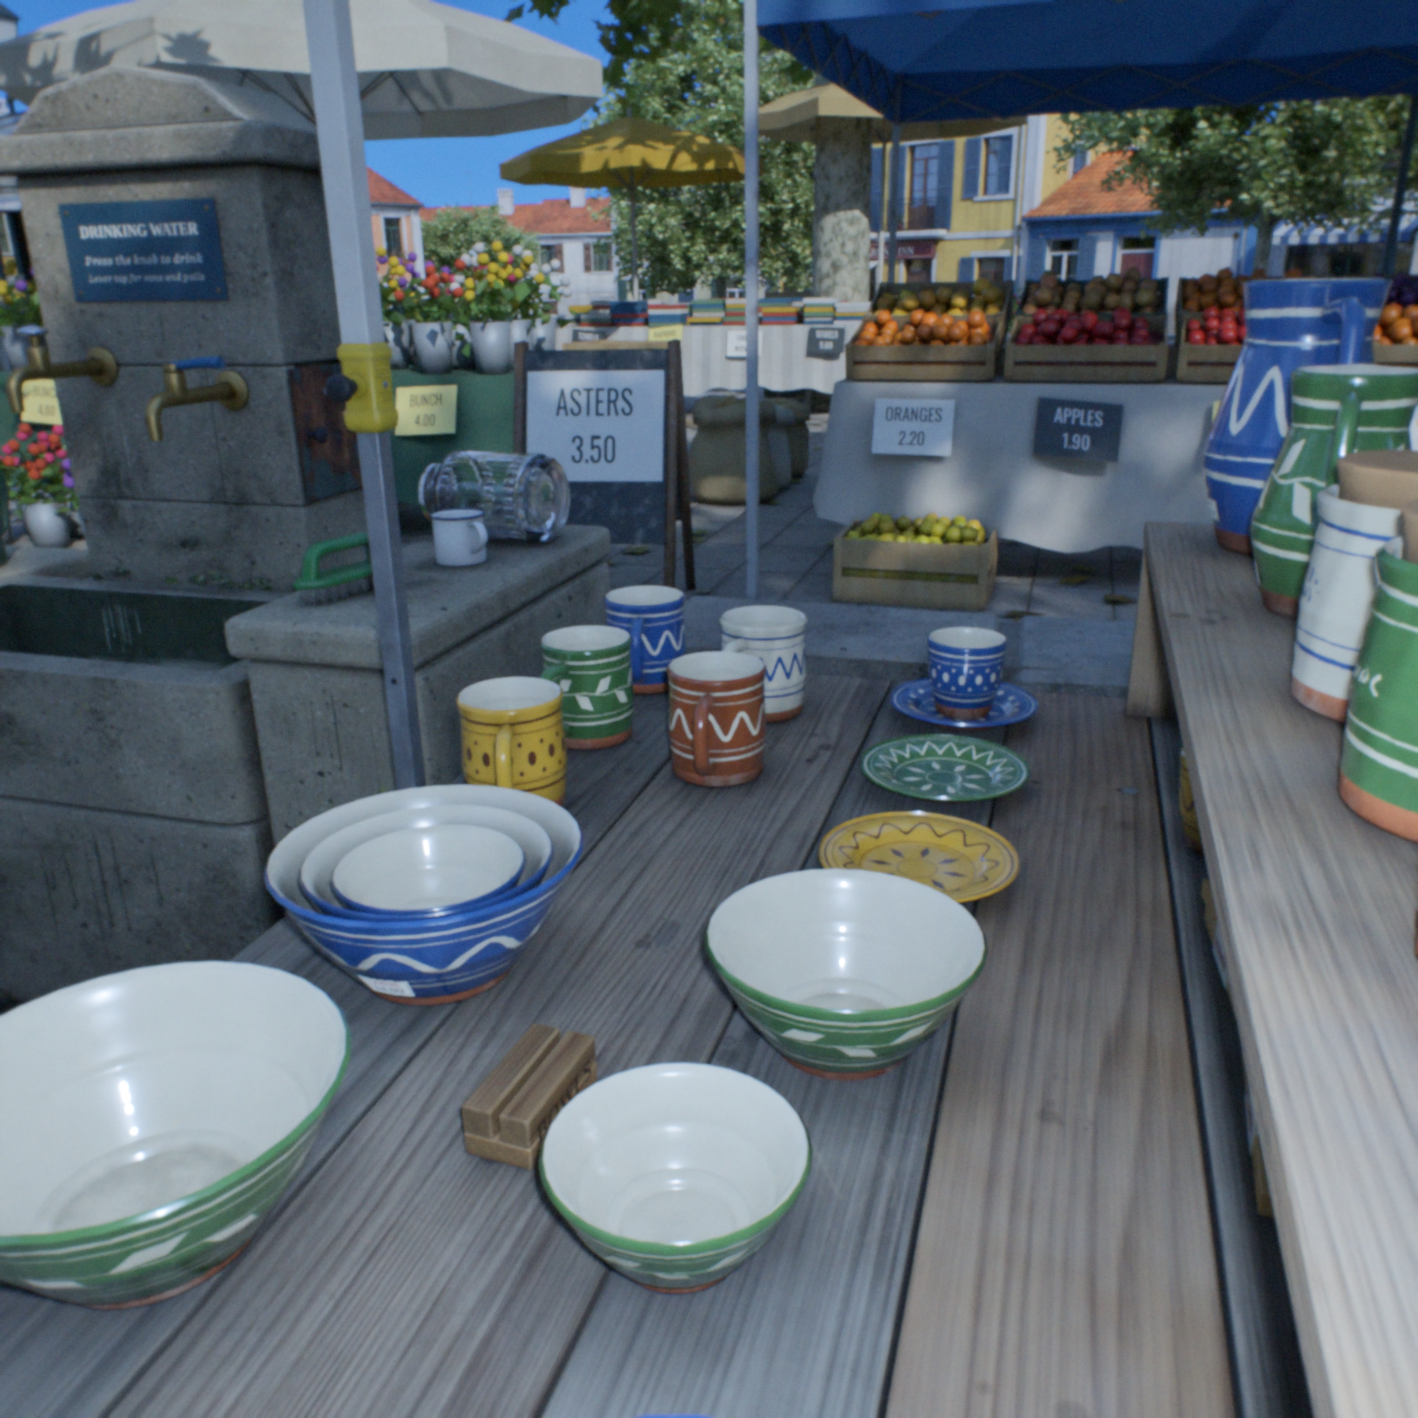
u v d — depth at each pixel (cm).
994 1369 45.7
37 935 198.3
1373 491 55.6
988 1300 48.7
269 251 200.7
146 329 212.0
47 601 230.8
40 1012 55.8
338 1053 52.1
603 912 79.2
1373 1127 31.4
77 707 178.8
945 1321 47.8
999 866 80.7
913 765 100.1
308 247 210.4
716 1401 44.5
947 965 64.7
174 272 206.1
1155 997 68.8
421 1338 47.5
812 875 69.7
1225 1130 58.0
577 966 73.0
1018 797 95.3
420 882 75.3
